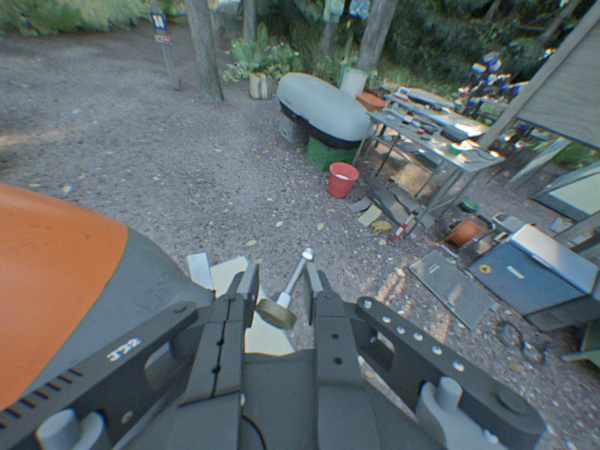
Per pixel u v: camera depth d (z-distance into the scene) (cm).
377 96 447.3
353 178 191.2
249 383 5.3
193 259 27.1
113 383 5.4
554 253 128.4
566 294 118.1
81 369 5.4
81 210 9.8
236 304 8.4
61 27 386.5
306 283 11.8
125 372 5.7
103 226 9.9
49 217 8.1
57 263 7.3
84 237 8.6
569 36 118.1
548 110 133.9
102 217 10.6
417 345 6.8
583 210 245.1
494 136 157.0
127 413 5.9
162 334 6.7
